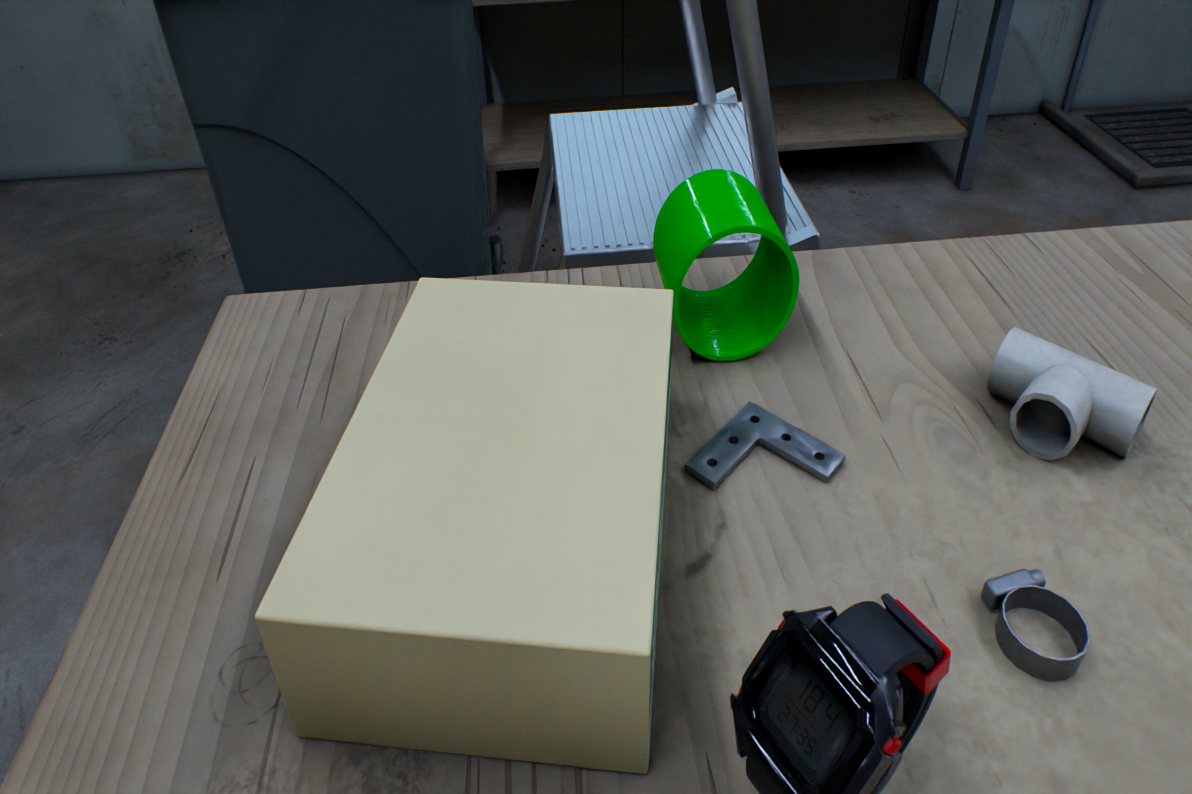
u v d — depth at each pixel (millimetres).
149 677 332
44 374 2005
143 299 2247
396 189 1340
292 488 410
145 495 408
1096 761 299
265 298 539
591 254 745
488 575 286
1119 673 325
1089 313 508
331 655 282
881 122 2612
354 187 1326
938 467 411
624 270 556
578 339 389
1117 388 402
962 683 323
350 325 514
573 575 286
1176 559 366
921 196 2602
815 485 404
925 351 482
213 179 1304
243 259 1378
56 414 1892
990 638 338
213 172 1296
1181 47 3007
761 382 464
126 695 326
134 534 389
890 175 2716
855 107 2707
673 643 339
